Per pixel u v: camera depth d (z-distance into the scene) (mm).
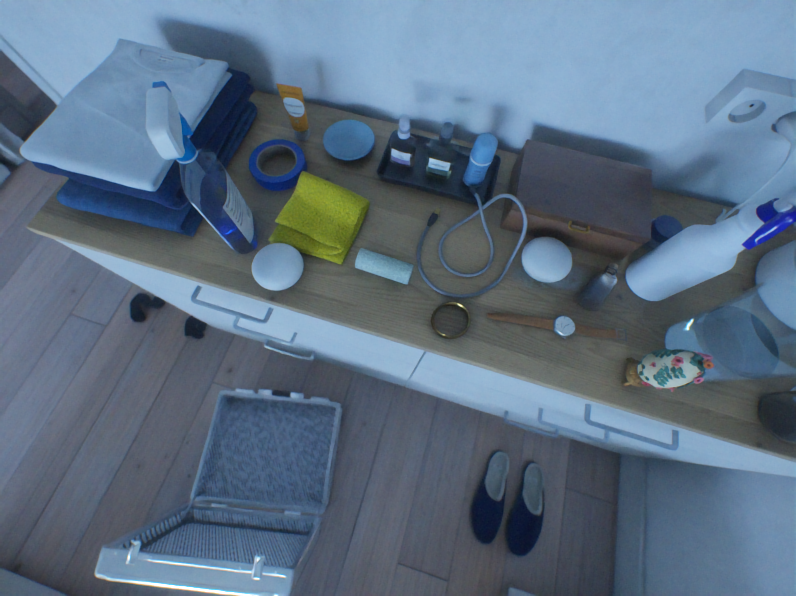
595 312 598
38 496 1173
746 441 526
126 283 1468
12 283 1455
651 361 490
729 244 459
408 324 582
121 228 636
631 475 1184
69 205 604
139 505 1172
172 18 696
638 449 953
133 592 1085
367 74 683
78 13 752
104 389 1307
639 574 1037
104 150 537
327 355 1082
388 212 663
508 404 901
